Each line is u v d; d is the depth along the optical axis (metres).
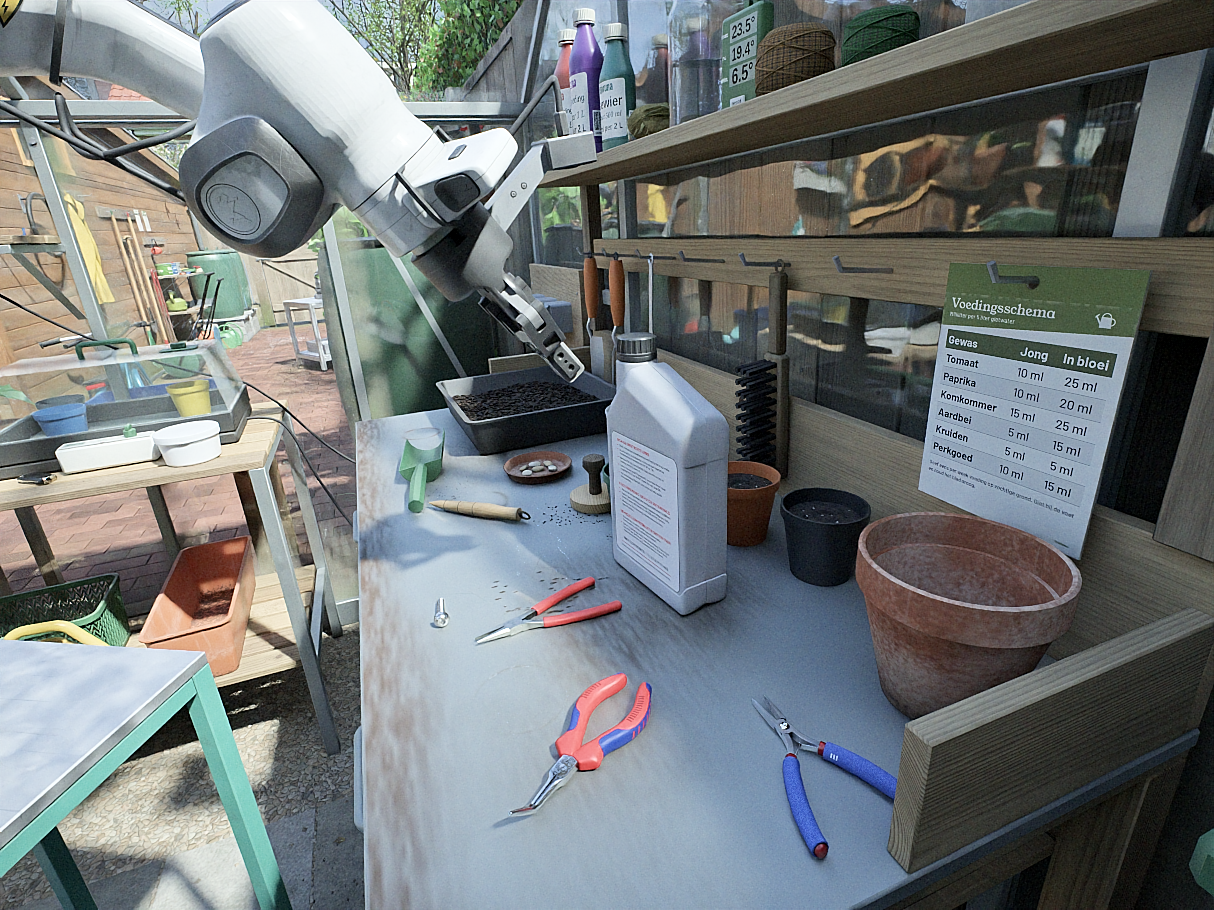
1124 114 0.479
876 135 0.701
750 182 0.932
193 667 0.701
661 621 0.604
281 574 1.367
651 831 0.397
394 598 0.670
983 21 0.357
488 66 2.219
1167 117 0.416
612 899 0.358
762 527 0.725
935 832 0.356
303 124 0.410
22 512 2.166
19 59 0.431
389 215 0.450
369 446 1.164
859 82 0.447
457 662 0.564
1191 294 0.391
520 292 0.504
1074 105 0.511
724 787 0.424
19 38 0.421
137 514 3.056
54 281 4.562
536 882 0.370
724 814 0.405
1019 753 0.363
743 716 0.483
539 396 1.282
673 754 0.453
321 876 1.255
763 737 0.463
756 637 0.572
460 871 0.379
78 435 1.277
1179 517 0.411
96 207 5.547
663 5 1.075
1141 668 0.387
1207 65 0.397
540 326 0.512
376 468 1.051
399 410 2.031
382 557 0.757
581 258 1.688
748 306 0.994
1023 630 0.387
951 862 0.370
